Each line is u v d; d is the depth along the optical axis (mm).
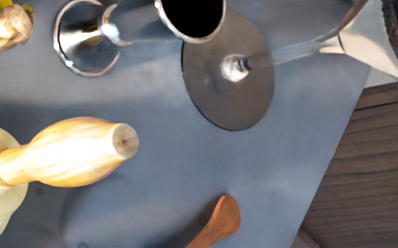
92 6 479
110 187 493
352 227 970
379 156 821
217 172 546
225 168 551
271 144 580
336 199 939
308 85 611
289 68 601
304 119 604
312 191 601
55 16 483
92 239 481
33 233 457
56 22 479
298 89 604
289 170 588
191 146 535
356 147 827
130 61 513
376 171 843
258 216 565
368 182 885
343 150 841
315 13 626
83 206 480
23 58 467
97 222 485
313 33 622
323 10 633
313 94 613
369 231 960
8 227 448
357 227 965
